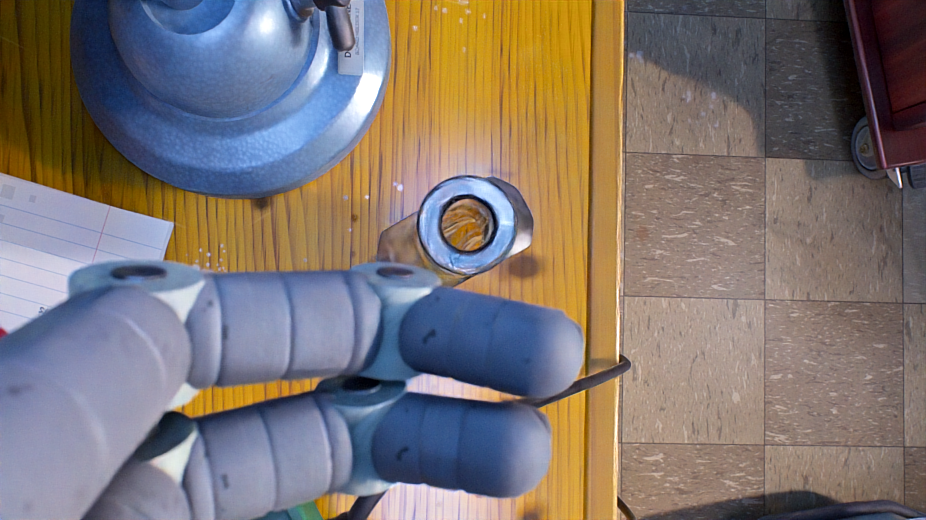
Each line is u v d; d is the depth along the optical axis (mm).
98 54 272
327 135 278
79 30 275
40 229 290
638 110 1092
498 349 96
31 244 289
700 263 1084
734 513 1067
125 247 291
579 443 301
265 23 238
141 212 295
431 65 305
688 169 1091
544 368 95
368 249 300
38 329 66
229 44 234
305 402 98
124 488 76
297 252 298
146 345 73
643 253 1080
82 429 58
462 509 296
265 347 91
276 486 92
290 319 93
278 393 294
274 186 281
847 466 1081
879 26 956
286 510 263
